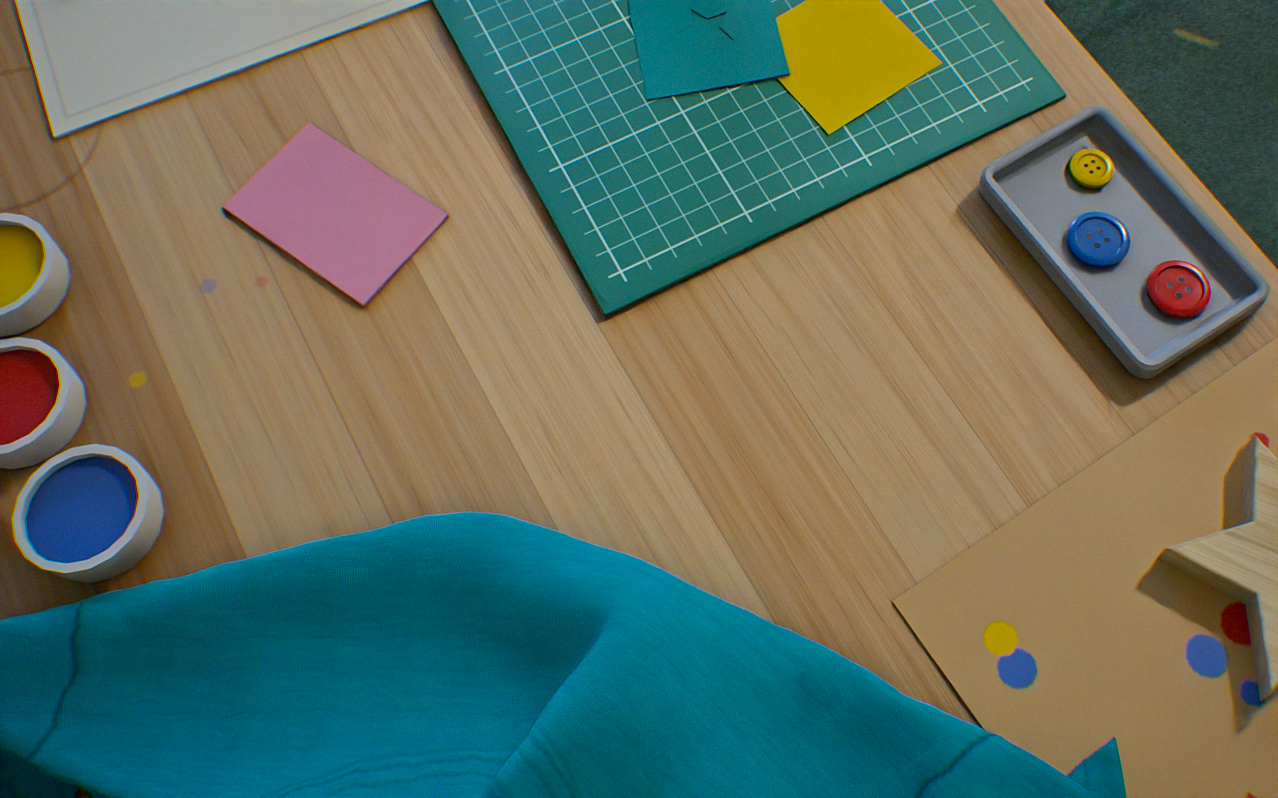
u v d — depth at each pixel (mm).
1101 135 492
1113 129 486
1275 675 394
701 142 492
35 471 422
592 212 479
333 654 406
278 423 446
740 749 381
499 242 478
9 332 458
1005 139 496
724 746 379
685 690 380
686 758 372
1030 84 505
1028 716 400
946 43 513
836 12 520
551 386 452
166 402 450
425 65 513
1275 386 449
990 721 400
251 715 398
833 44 512
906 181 488
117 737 394
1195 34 1446
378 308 466
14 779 393
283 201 484
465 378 453
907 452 440
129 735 395
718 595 419
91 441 444
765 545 426
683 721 376
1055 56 513
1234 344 458
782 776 385
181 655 404
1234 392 448
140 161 494
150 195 487
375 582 410
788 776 386
